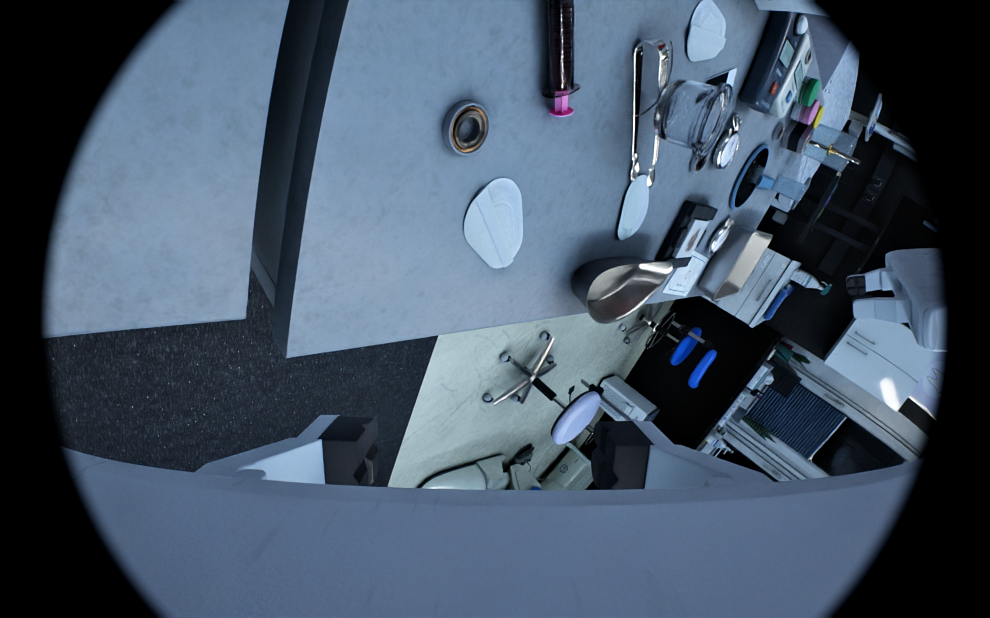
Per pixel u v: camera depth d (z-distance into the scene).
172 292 0.194
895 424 2.548
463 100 0.224
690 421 3.510
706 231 0.642
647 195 0.430
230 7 0.143
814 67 0.588
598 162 0.342
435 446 2.335
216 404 1.205
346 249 0.230
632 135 0.352
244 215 0.199
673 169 0.442
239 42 0.154
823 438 2.927
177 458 1.204
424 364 1.815
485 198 0.275
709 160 0.495
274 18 0.157
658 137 0.336
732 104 0.452
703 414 3.458
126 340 0.914
